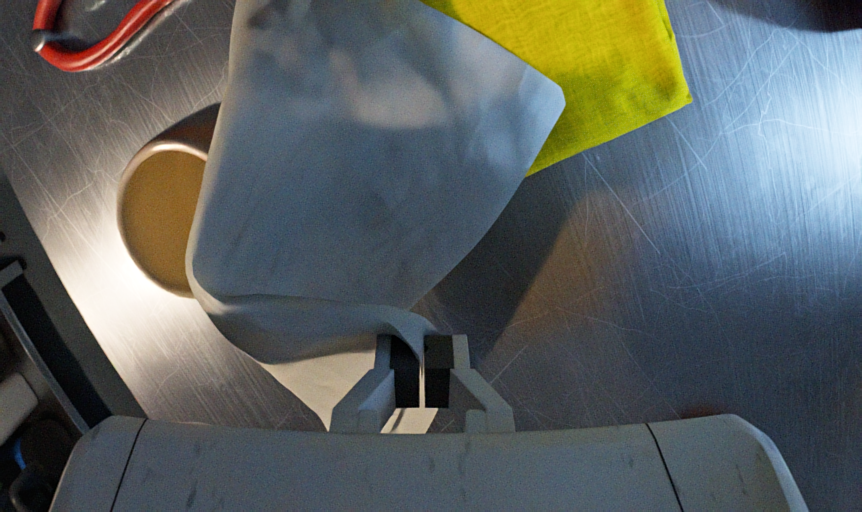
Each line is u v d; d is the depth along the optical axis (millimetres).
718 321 278
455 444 126
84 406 1481
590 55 225
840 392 296
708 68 228
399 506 112
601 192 254
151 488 110
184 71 238
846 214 251
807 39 218
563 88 231
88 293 286
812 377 292
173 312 288
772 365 288
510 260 269
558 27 221
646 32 217
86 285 284
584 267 269
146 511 105
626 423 305
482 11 221
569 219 260
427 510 111
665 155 245
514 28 223
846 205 249
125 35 221
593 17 219
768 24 218
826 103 229
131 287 283
